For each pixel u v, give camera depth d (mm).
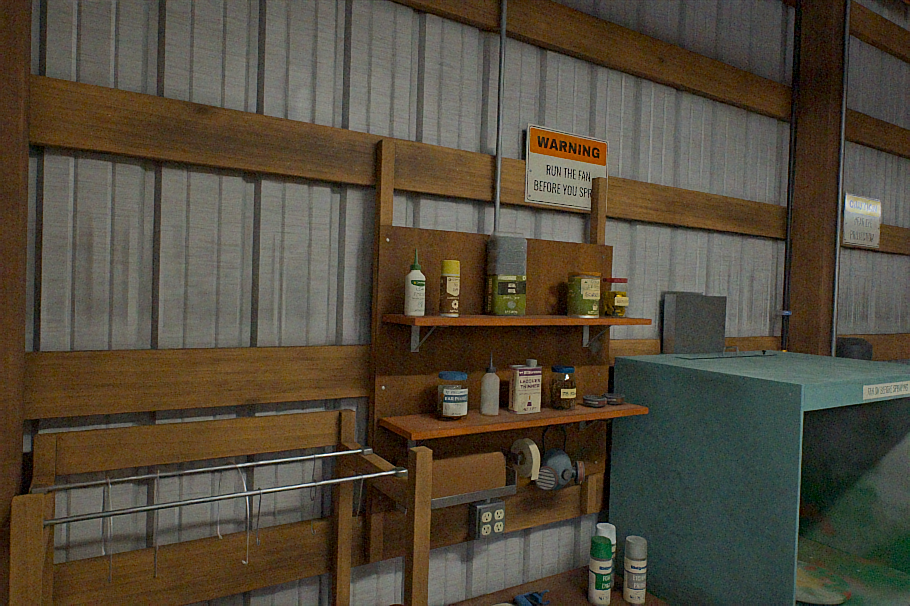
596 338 2034
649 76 2216
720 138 2484
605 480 2148
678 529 1838
